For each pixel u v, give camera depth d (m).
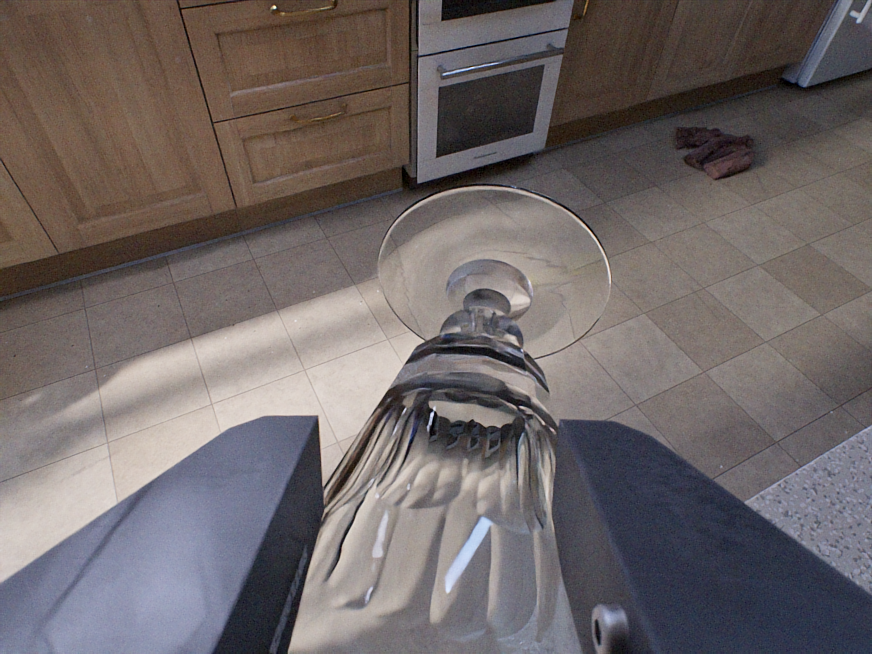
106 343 1.587
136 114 1.445
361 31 1.570
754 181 2.231
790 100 2.689
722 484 1.369
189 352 1.576
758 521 0.078
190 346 1.590
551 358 1.607
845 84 2.820
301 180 1.804
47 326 1.620
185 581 0.066
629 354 1.627
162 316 1.660
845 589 0.066
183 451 1.377
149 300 1.700
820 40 2.563
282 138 1.680
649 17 2.022
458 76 1.707
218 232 1.867
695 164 2.265
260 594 0.072
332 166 1.824
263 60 1.500
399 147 1.895
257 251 1.861
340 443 1.406
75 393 1.475
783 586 0.067
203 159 1.606
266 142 1.665
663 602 0.064
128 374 1.520
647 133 2.445
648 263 1.889
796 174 2.273
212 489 0.083
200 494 0.082
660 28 2.080
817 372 1.608
